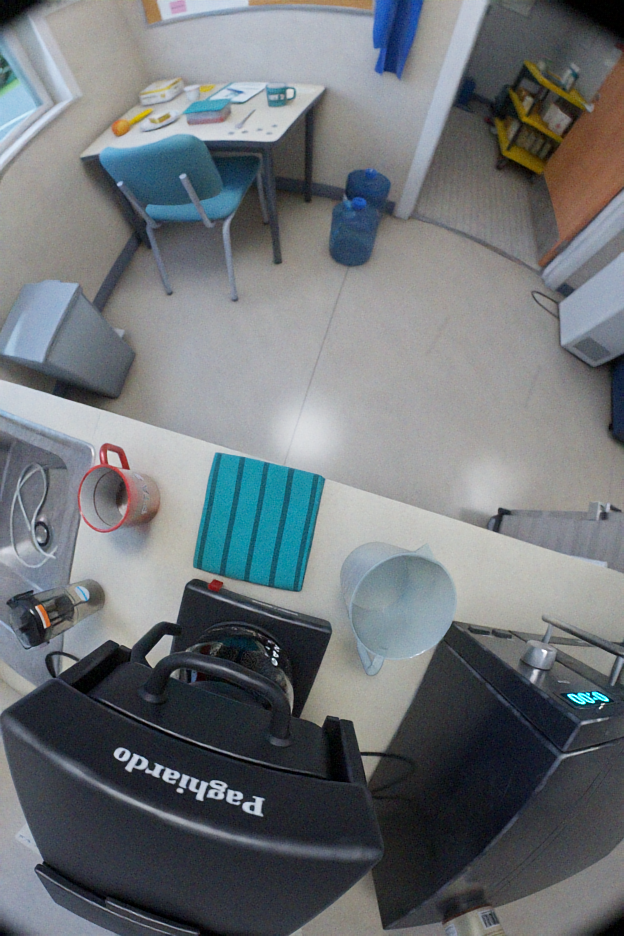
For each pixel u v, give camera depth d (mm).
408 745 351
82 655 417
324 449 1347
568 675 233
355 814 104
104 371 1172
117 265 1340
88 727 109
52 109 425
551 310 1406
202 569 420
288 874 75
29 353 788
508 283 1413
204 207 948
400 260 1412
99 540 430
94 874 69
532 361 1381
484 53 921
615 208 684
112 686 155
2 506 601
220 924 67
